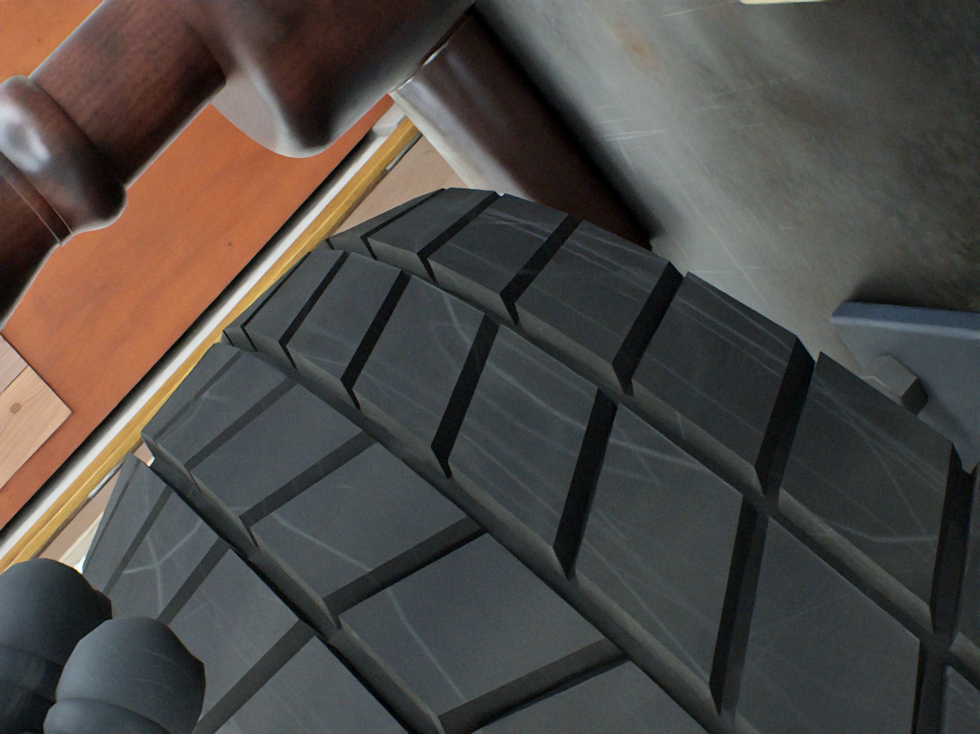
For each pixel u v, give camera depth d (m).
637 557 0.231
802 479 0.232
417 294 0.287
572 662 0.228
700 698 0.223
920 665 0.217
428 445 0.257
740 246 0.496
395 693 0.242
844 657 0.217
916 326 0.424
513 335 0.265
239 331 0.340
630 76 0.470
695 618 0.224
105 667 0.165
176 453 0.308
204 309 3.372
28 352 3.254
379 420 0.273
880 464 0.234
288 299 0.324
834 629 0.219
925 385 0.443
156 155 0.348
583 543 0.234
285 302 0.324
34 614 0.180
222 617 0.267
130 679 0.165
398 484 0.256
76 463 3.335
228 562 0.271
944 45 0.341
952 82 0.348
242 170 3.380
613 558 0.232
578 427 0.247
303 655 0.249
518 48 0.522
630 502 0.236
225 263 3.381
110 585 0.310
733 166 0.460
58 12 3.229
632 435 0.243
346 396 0.283
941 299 0.421
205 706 0.262
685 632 0.223
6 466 3.242
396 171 3.149
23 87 0.333
